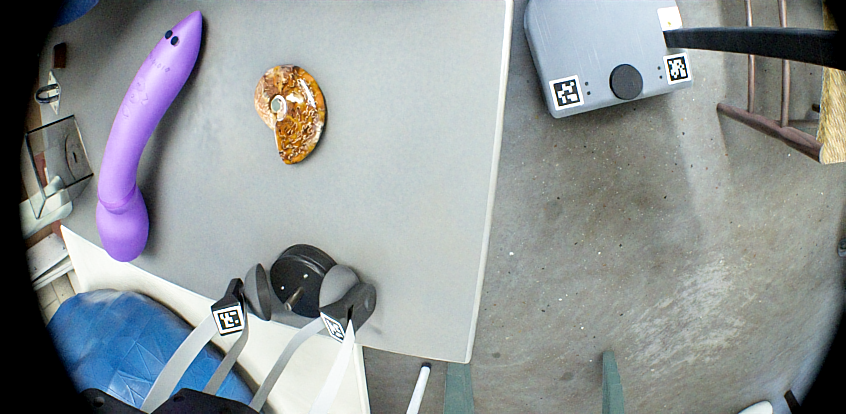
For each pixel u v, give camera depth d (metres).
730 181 0.874
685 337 1.064
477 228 0.225
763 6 0.687
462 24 0.189
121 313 0.294
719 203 0.900
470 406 0.937
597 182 0.945
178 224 0.268
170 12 0.207
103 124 0.253
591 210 0.972
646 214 0.950
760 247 0.915
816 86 0.709
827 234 0.841
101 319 0.280
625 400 1.197
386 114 0.211
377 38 0.197
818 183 0.801
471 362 1.210
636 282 1.021
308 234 0.245
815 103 0.727
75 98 0.252
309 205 0.238
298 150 0.211
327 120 0.217
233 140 0.232
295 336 0.180
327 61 0.205
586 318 1.086
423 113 0.207
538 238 1.021
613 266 1.015
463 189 0.218
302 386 0.355
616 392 0.943
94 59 0.232
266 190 0.240
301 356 0.335
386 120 0.212
